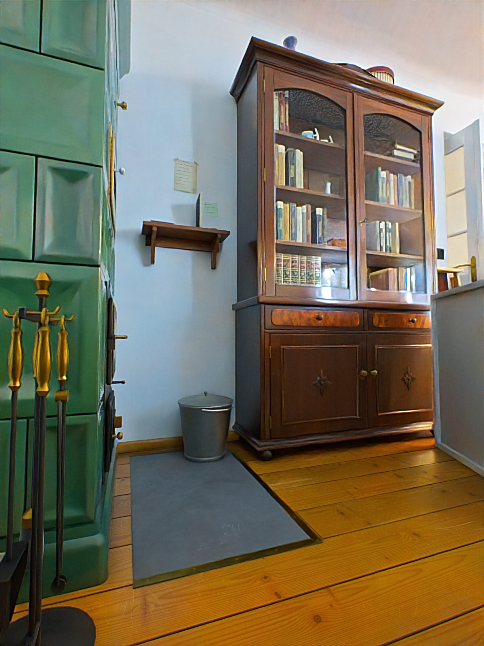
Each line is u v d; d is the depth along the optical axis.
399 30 1.983
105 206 0.867
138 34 1.647
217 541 0.832
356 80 1.672
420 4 1.830
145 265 1.601
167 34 1.698
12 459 0.500
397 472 1.276
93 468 0.719
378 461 1.393
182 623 0.593
